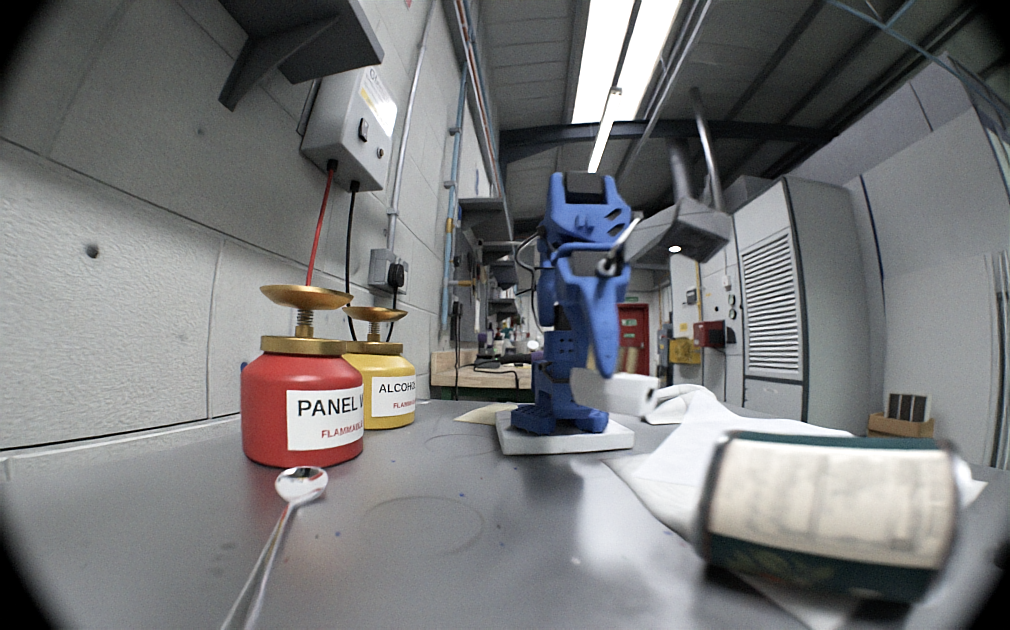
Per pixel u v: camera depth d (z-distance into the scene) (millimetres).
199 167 268
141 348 211
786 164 5899
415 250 1036
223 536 112
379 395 371
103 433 158
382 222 785
